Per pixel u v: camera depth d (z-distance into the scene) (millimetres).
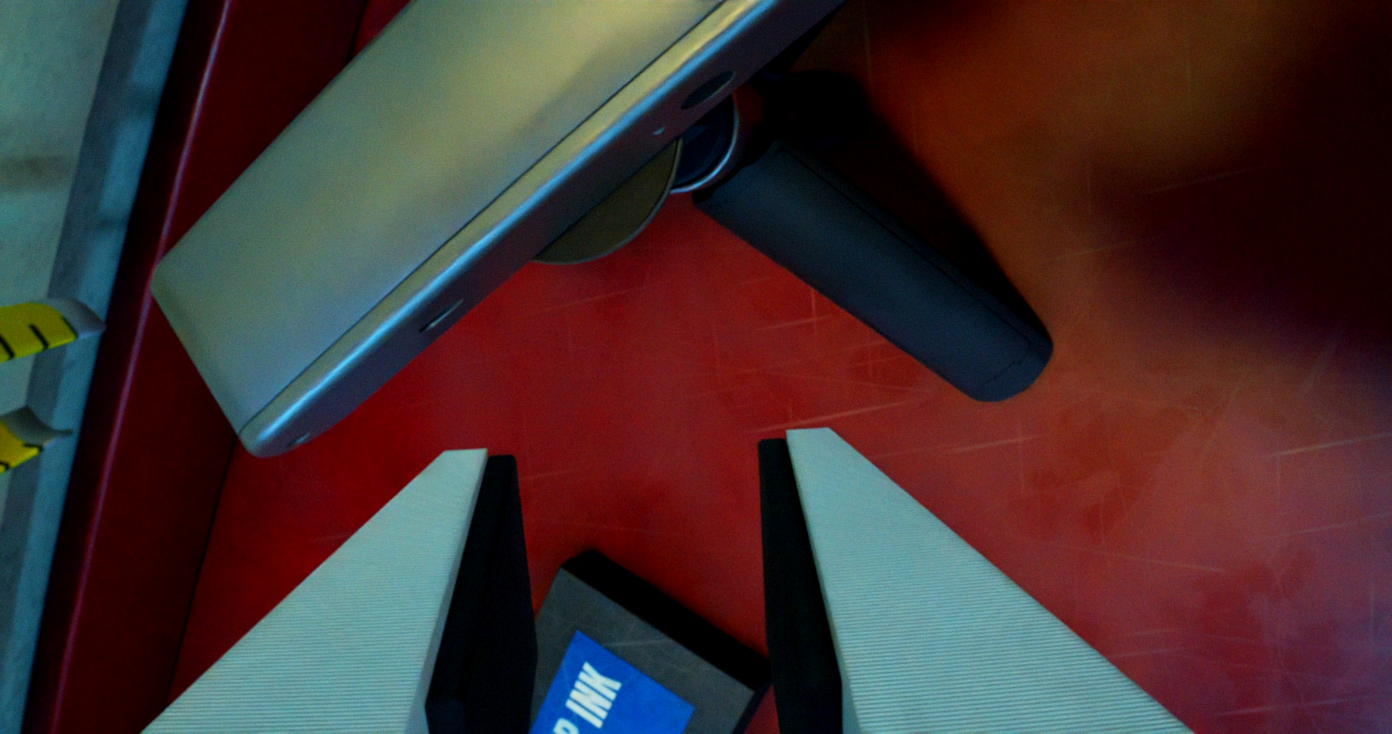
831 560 80
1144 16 328
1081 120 338
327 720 66
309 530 457
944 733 62
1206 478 341
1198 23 323
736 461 391
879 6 353
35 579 425
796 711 76
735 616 400
